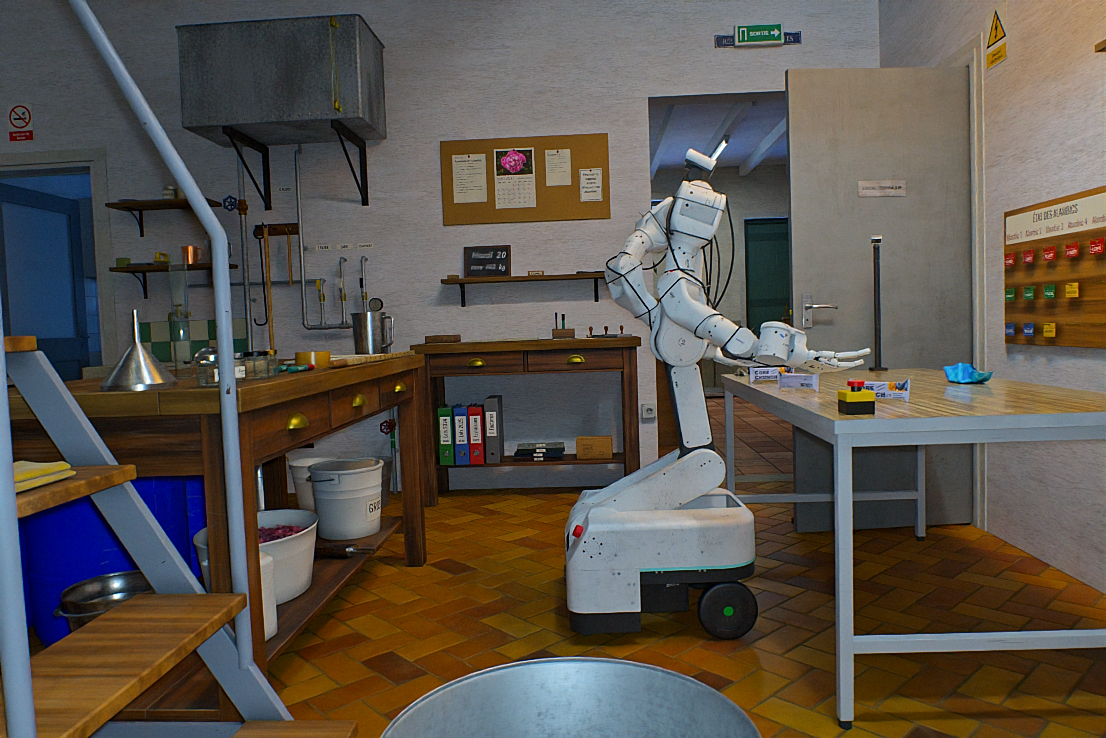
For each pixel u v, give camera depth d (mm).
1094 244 2515
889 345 3414
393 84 4551
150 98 4627
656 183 10210
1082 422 1724
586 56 4487
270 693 1459
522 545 3433
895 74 3351
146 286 4690
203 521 2908
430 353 4169
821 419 1853
